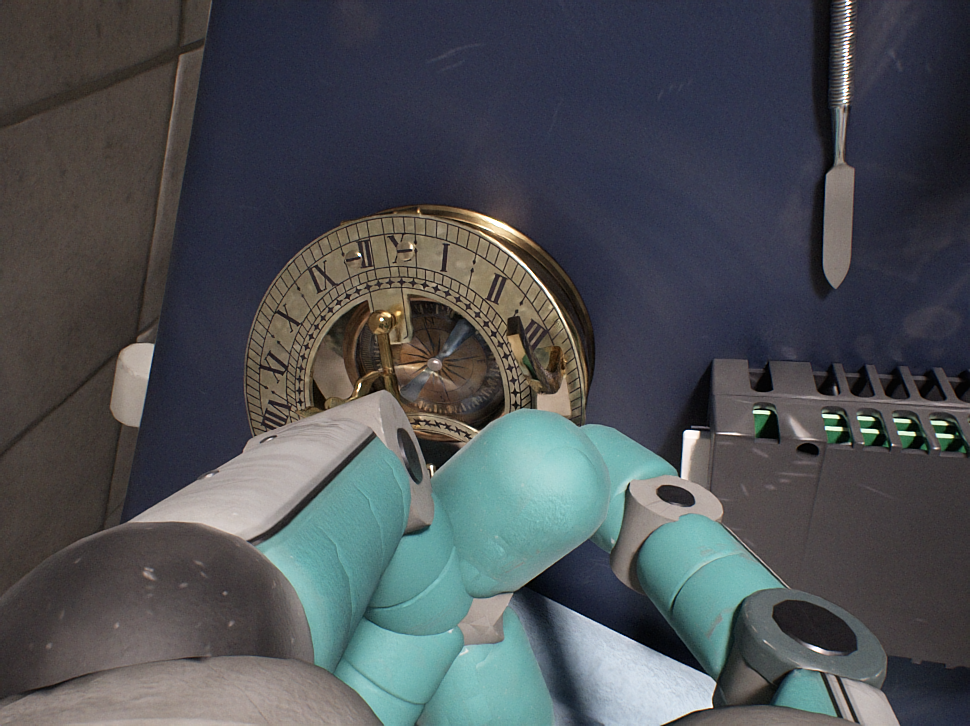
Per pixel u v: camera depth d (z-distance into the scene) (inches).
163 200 19.98
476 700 5.63
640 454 7.22
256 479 3.02
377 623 5.32
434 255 8.53
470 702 5.62
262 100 9.18
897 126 7.83
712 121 8.17
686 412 10.08
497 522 5.03
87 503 24.48
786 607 5.51
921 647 9.26
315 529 2.92
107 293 19.32
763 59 7.79
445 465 5.60
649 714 11.27
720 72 7.92
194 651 2.08
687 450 9.06
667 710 11.31
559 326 8.23
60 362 18.67
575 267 9.32
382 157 9.17
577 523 5.00
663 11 7.76
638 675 11.44
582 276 9.36
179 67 17.96
